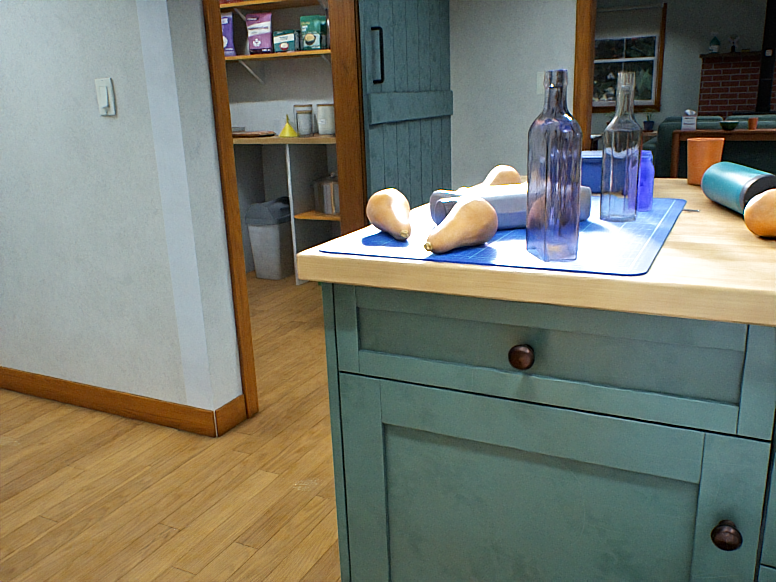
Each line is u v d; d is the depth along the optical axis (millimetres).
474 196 1067
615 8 9281
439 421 996
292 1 4060
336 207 4165
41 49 2321
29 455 2356
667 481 877
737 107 8998
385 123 3230
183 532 1904
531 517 979
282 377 2932
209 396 2402
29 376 2814
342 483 1111
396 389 1015
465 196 1077
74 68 2278
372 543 1114
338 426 1084
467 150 4082
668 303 782
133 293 2434
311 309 3852
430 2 3545
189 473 2205
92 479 2191
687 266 844
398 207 1052
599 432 892
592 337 871
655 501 891
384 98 3165
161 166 2223
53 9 2250
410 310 969
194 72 2175
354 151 3175
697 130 6097
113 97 2232
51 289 2627
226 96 2297
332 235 4656
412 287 923
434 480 1037
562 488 946
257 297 4122
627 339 852
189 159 2191
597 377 882
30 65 2364
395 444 1051
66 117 2353
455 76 3997
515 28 3779
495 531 1013
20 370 2843
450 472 1020
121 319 2498
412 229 1120
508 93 3888
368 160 3134
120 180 2319
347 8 3006
